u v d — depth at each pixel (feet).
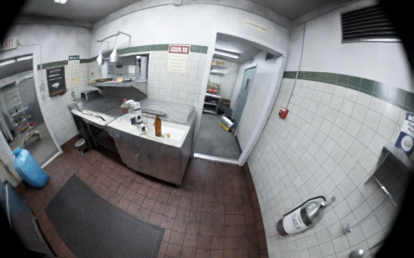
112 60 2.864
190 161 5.633
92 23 2.039
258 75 5.949
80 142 3.339
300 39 1.865
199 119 4.727
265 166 3.746
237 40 3.238
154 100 4.249
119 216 2.013
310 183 1.415
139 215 2.405
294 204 1.600
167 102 4.244
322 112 1.490
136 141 2.503
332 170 0.915
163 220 2.534
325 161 1.186
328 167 1.051
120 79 3.412
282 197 2.175
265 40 2.749
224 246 1.889
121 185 3.193
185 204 3.337
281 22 2.107
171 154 2.520
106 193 2.539
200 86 4.062
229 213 3.155
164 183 4.021
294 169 2.160
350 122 0.640
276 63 3.400
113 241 1.092
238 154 6.903
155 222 2.377
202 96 4.214
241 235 2.248
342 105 0.852
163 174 3.220
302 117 2.258
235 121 10.571
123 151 3.017
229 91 13.660
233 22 2.615
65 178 1.689
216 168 5.463
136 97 4.588
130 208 2.503
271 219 2.097
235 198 3.836
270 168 3.370
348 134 0.677
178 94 4.323
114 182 3.157
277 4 1.435
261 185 3.548
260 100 5.429
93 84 3.196
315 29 1.011
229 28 2.776
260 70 5.657
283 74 3.253
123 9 2.147
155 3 2.231
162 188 3.767
